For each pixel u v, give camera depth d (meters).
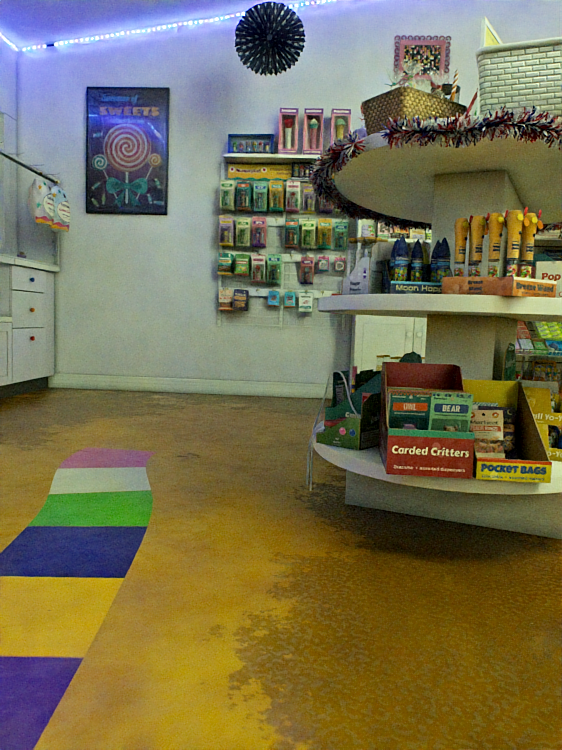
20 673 0.996
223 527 1.729
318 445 1.879
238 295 4.573
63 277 4.781
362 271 1.760
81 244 4.752
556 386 1.906
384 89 4.521
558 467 1.622
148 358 4.793
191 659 1.055
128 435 3.011
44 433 2.990
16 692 0.946
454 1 4.441
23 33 4.452
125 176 4.676
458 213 1.825
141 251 4.728
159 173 4.658
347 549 1.593
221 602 1.271
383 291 1.746
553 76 1.410
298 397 4.736
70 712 0.904
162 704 0.930
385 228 4.473
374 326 4.248
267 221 4.623
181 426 3.310
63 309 4.802
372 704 0.948
